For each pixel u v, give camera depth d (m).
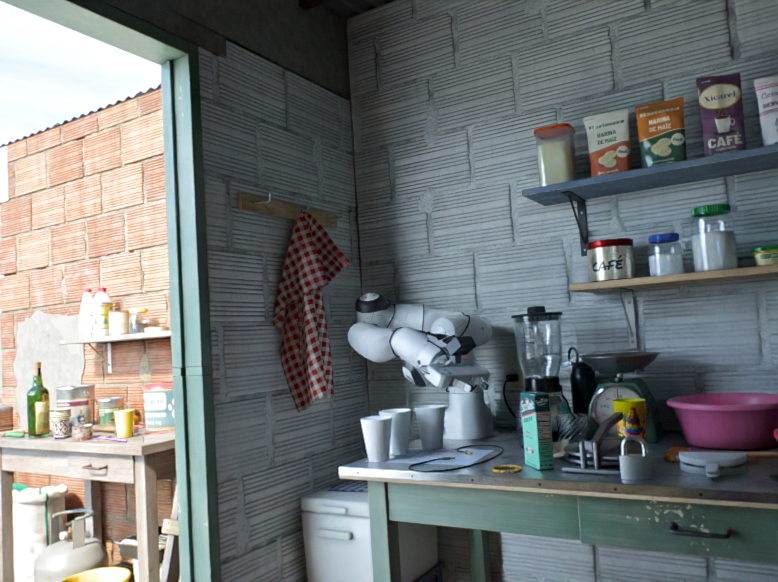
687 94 1.933
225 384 1.865
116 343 3.278
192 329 1.812
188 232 1.831
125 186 3.275
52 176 3.612
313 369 2.041
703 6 1.921
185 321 1.827
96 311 3.157
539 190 1.933
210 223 1.867
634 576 1.973
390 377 2.444
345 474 1.687
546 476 1.440
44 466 2.707
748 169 1.794
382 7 2.505
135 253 3.222
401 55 2.455
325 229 2.349
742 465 1.362
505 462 1.621
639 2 2.016
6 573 2.849
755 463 1.426
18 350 3.723
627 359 1.768
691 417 1.641
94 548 2.915
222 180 1.925
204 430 1.778
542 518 1.464
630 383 1.787
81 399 3.080
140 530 2.373
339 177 2.460
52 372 3.546
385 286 2.461
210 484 1.778
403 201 2.439
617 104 2.039
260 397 1.983
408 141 2.437
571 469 1.454
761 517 1.227
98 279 3.372
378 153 2.495
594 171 1.952
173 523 2.300
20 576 3.132
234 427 1.876
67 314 3.500
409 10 2.444
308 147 2.306
